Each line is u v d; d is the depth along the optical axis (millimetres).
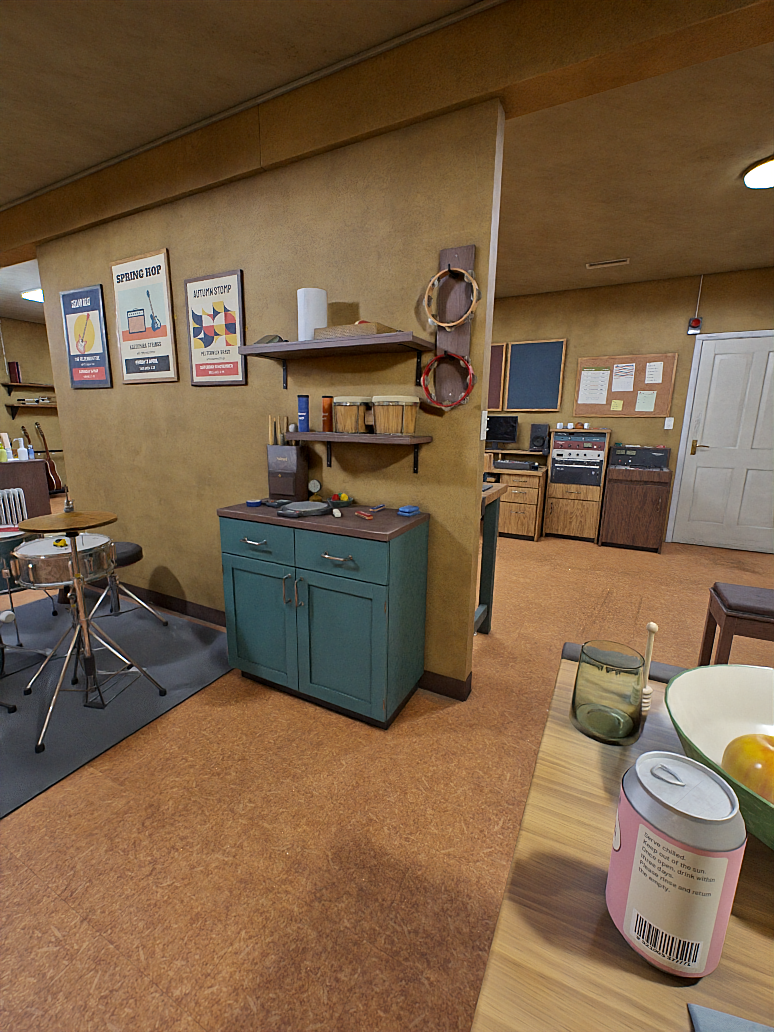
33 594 3187
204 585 2754
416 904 1182
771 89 1851
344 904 1180
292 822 1417
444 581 1974
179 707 1970
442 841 1359
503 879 1249
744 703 474
